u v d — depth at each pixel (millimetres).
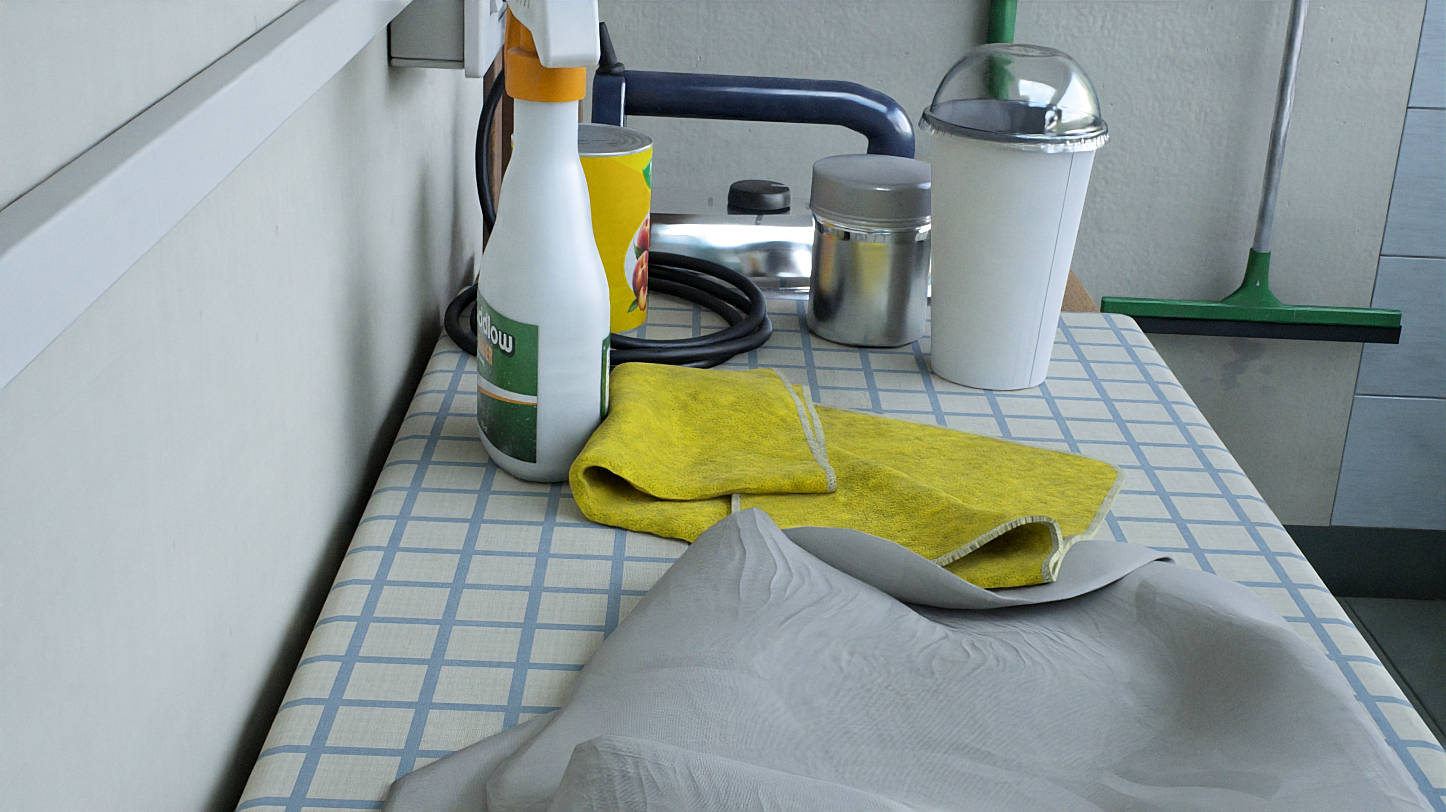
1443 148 2379
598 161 937
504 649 645
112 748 467
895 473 773
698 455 795
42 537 408
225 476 572
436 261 1045
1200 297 2449
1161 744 569
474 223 1227
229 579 583
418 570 701
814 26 2315
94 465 442
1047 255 900
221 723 581
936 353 941
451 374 910
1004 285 902
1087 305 1163
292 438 671
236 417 583
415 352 977
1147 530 772
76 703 436
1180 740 568
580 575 704
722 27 2314
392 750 579
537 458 777
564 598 685
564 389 768
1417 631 2520
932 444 844
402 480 782
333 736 585
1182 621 638
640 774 469
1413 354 2480
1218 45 2329
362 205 796
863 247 959
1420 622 2547
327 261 723
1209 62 2336
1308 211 2408
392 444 910
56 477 415
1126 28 2320
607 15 2307
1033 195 881
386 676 623
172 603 517
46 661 414
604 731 559
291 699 608
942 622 664
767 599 641
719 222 1100
